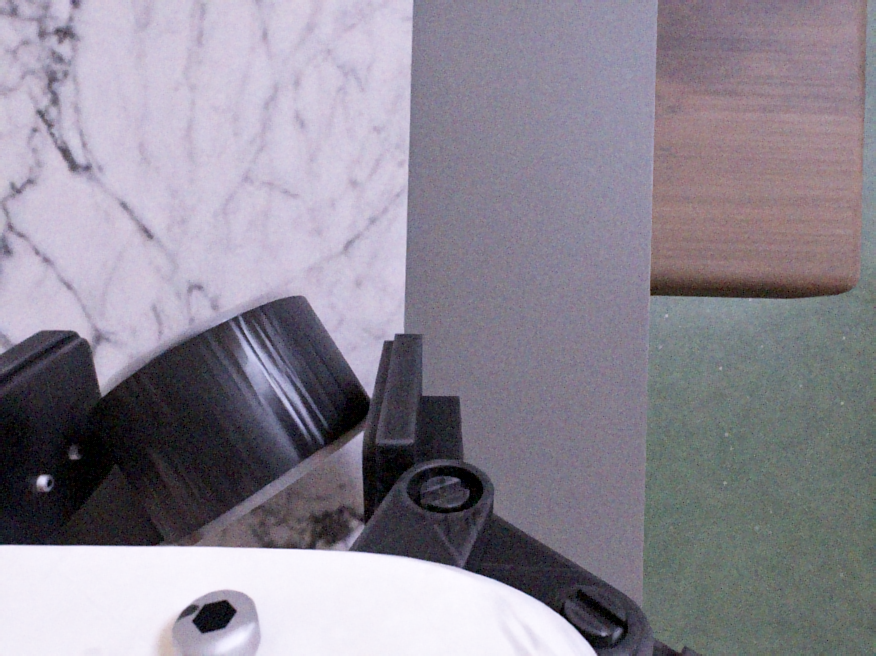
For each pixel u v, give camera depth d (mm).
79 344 109
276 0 134
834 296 762
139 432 92
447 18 138
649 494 759
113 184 134
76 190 134
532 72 138
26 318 134
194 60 134
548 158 138
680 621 758
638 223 138
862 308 762
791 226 180
